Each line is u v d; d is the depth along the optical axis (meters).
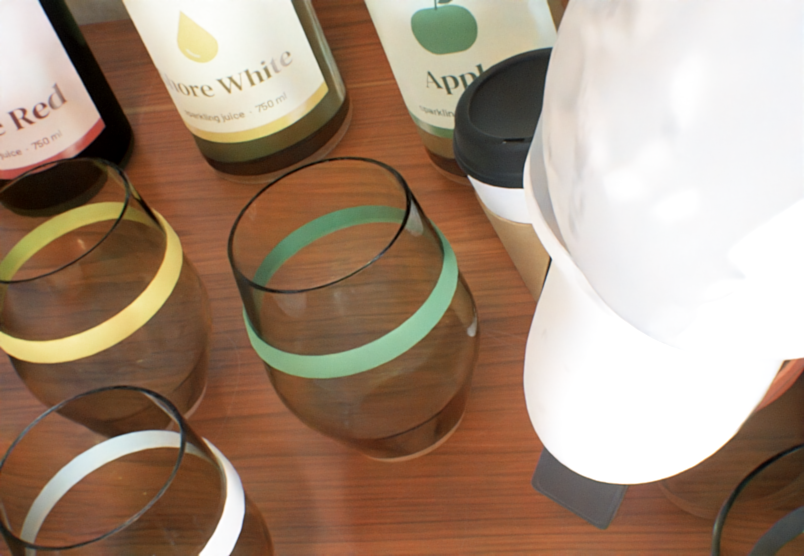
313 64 0.834
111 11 1.019
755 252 0.276
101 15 1.023
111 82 0.958
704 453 0.398
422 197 0.823
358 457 0.727
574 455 0.392
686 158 0.271
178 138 0.907
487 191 0.677
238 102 0.824
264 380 0.773
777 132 0.261
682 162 0.271
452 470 0.708
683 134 0.269
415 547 0.688
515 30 0.757
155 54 0.822
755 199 0.270
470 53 0.757
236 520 0.624
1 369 0.827
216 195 0.868
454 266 0.678
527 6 0.755
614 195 0.283
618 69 0.273
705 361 0.365
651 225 0.281
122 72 0.962
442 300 0.666
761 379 0.389
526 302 0.759
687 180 0.273
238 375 0.779
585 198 0.288
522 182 0.662
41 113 0.850
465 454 0.712
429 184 0.828
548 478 0.423
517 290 0.765
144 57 0.965
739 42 0.256
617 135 0.277
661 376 0.369
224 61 0.808
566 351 0.379
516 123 0.668
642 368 0.368
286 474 0.732
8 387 0.818
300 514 0.716
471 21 0.746
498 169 0.664
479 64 0.761
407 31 0.756
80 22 1.029
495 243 0.788
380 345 0.655
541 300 0.397
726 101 0.262
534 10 0.759
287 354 0.663
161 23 0.799
